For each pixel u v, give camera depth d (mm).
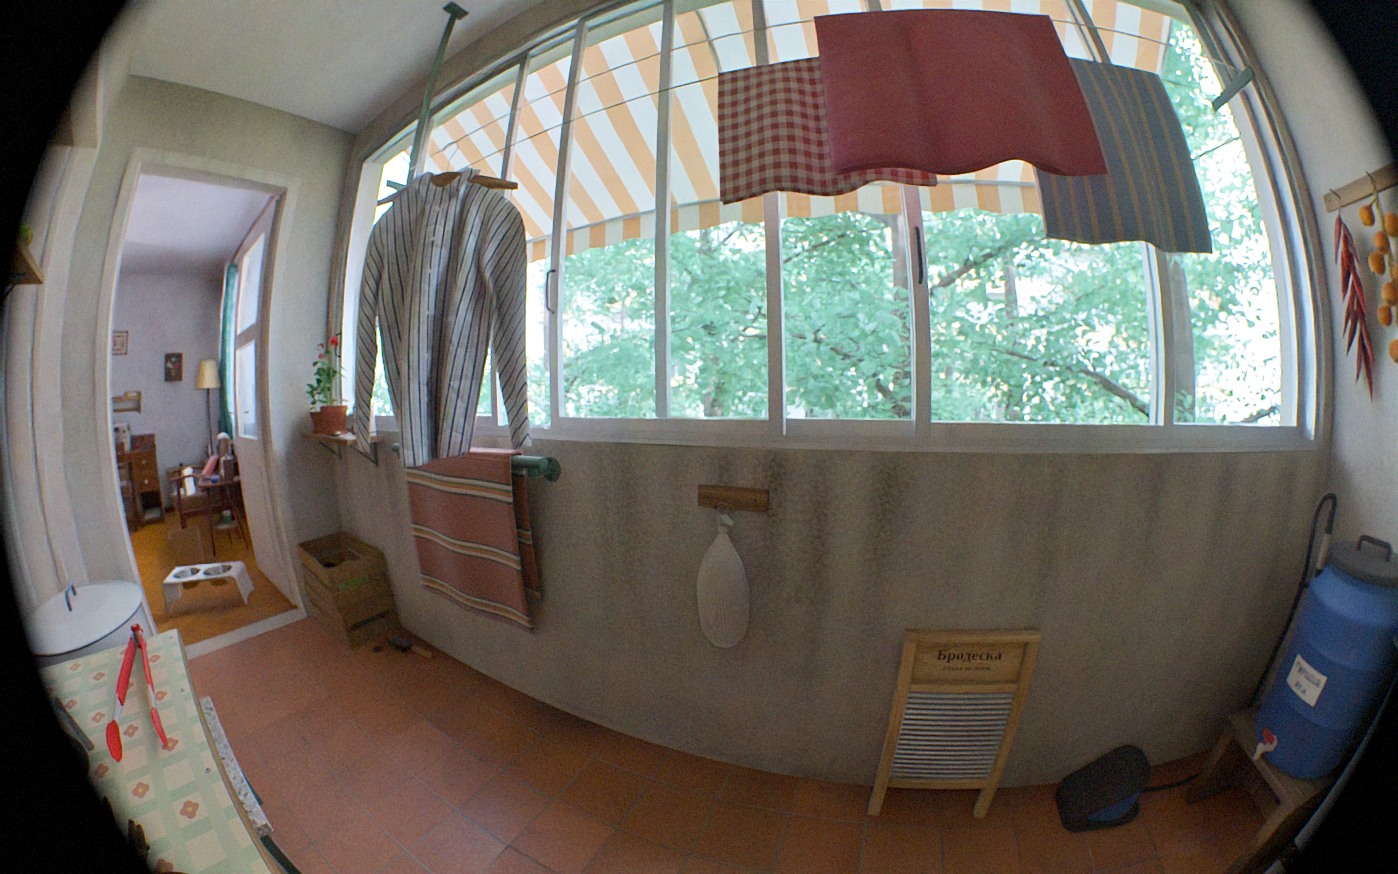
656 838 748
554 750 1034
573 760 1003
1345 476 292
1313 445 405
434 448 944
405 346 853
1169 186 467
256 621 1230
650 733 1112
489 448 1131
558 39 1143
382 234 844
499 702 1219
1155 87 419
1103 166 431
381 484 1499
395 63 1158
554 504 1139
